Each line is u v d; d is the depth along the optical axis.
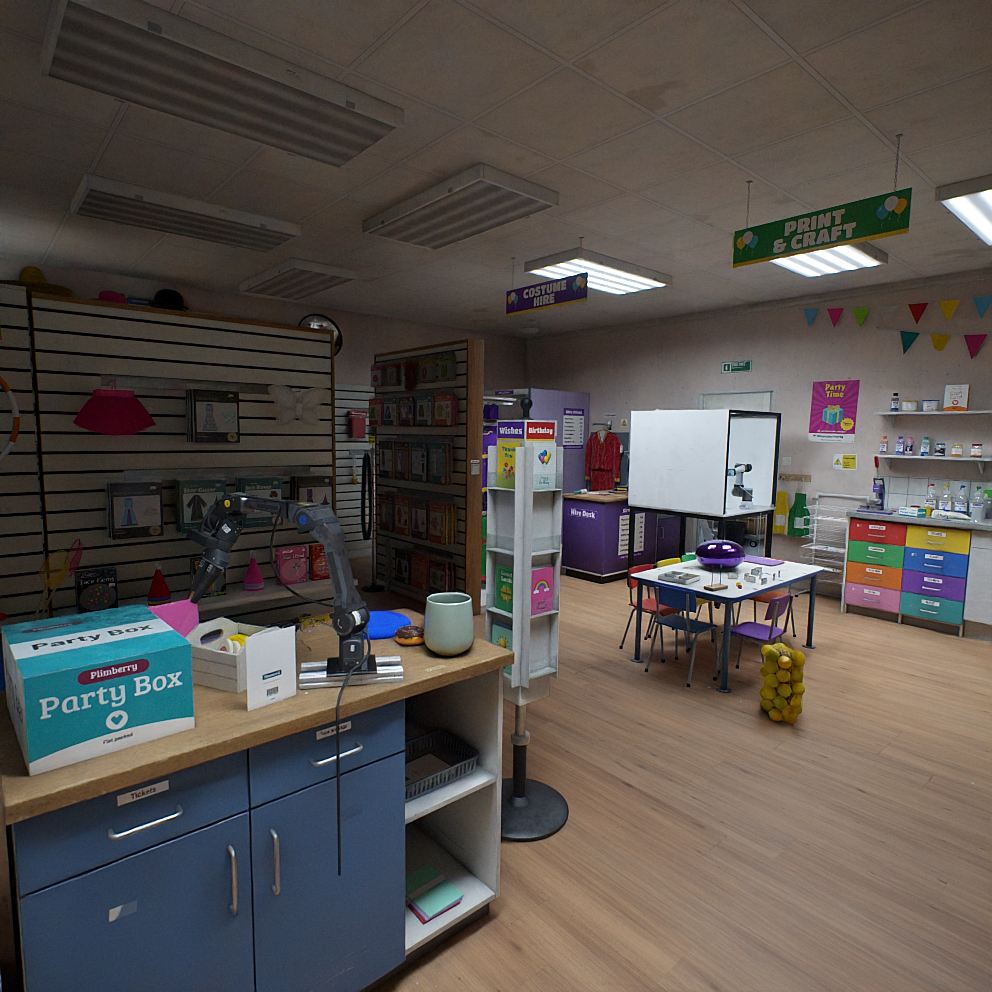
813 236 3.165
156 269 5.460
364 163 3.240
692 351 7.073
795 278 5.467
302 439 3.935
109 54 2.201
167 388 3.400
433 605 1.772
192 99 2.494
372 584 6.061
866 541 5.296
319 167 3.297
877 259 4.581
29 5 2.060
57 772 1.165
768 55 2.275
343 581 1.588
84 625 1.433
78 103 2.679
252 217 3.994
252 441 3.730
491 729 1.905
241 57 2.240
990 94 2.512
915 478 5.489
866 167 3.205
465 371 4.987
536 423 2.300
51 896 1.137
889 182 3.389
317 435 4.012
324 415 4.018
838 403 5.934
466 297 6.419
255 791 1.375
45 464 3.075
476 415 5.050
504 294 6.256
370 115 2.594
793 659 3.329
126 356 3.260
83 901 1.172
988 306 4.982
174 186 3.583
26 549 3.056
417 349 5.474
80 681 1.192
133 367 3.286
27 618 3.084
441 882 1.957
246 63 2.253
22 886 1.106
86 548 3.232
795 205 3.744
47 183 3.564
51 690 1.161
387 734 1.593
